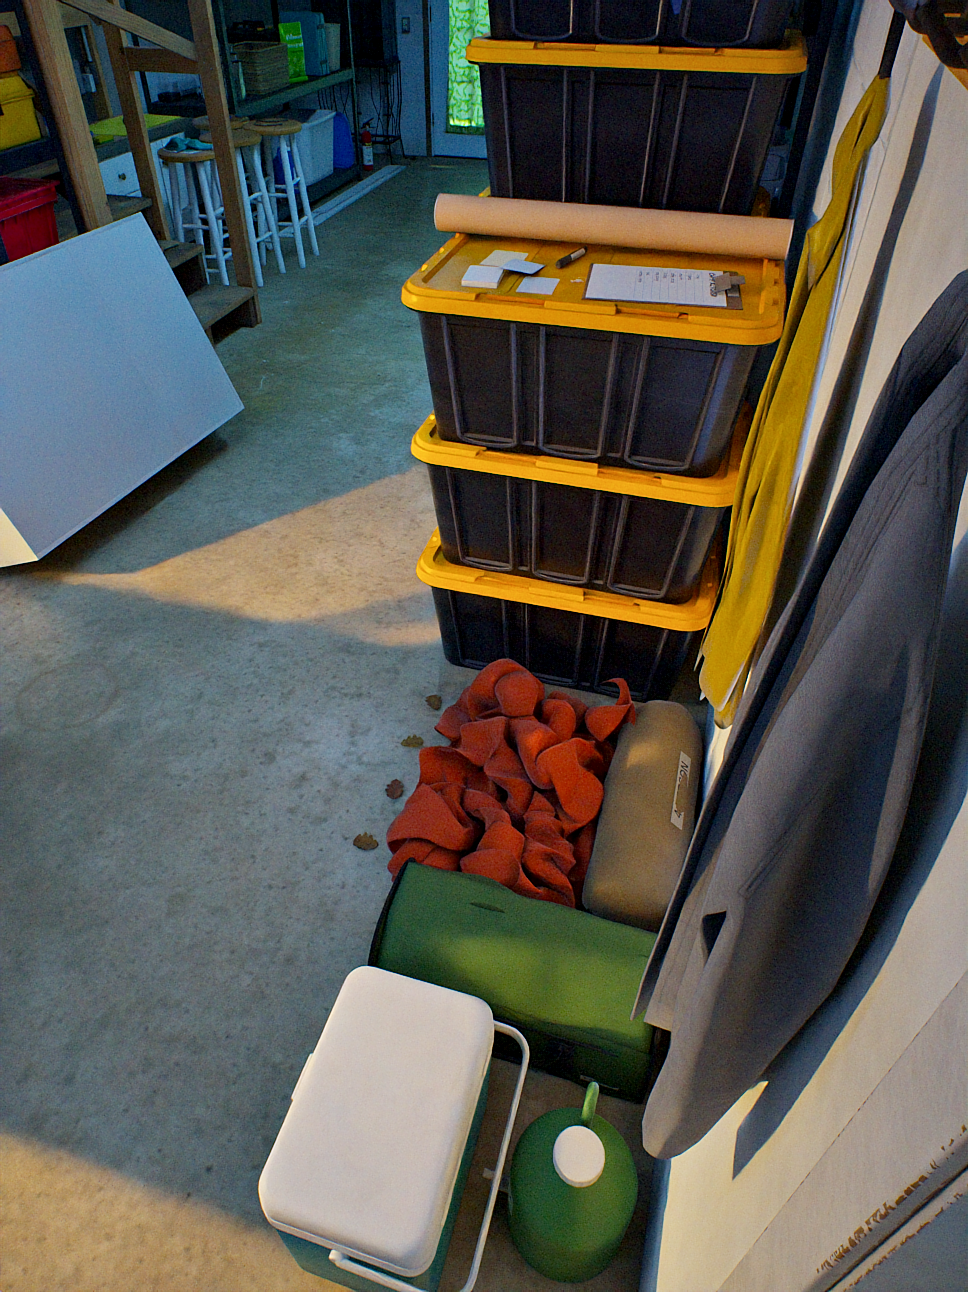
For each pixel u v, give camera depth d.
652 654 2.198
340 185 6.726
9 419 2.570
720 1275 0.770
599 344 1.712
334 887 1.895
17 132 2.932
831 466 1.048
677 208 2.087
